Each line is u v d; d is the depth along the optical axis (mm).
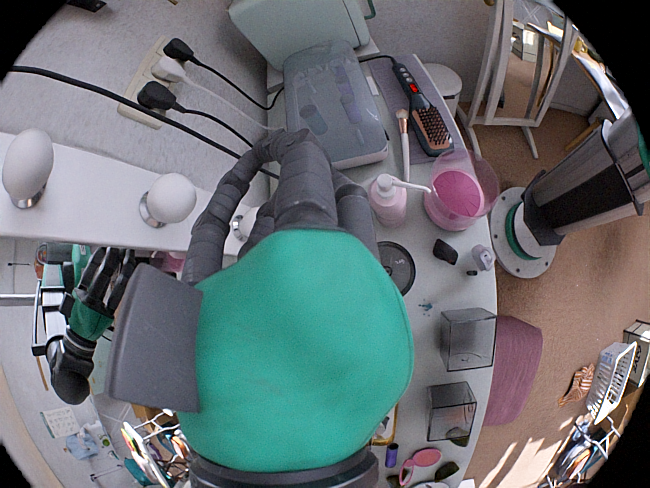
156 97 188
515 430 648
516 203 750
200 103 304
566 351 568
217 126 351
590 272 512
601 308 428
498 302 827
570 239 606
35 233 68
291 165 70
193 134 210
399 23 458
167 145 249
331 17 270
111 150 167
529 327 487
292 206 59
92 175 117
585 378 387
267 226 145
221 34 328
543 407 579
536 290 724
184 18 205
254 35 306
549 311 671
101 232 130
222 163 365
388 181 220
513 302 787
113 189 140
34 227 67
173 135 258
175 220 173
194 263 90
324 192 64
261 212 150
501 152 802
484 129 835
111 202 139
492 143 822
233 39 377
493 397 467
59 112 81
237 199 126
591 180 226
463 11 274
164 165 247
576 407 395
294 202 59
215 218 114
